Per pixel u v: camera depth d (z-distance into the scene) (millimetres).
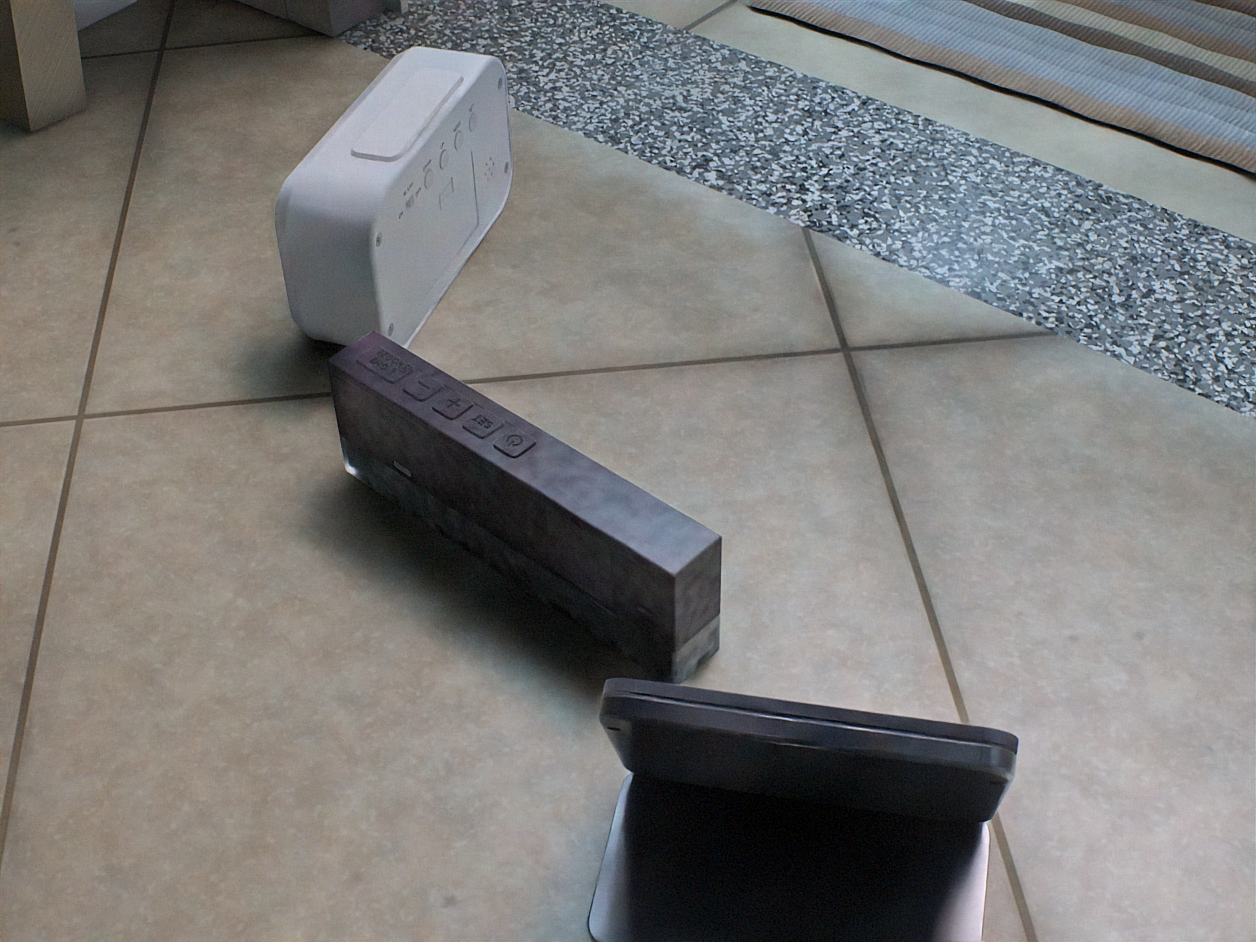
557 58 851
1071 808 501
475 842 500
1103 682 537
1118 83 811
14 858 497
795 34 864
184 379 667
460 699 541
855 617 562
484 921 479
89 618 571
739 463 621
